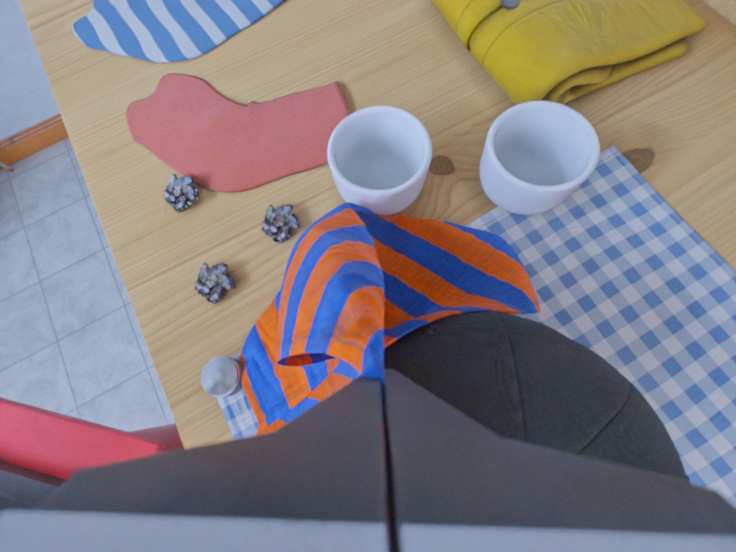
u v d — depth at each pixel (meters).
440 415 0.063
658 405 0.247
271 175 0.315
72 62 0.370
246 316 0.283
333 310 0.119
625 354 0.258
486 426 0.146
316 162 0.316
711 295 0.266
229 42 0.365
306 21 0.367
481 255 0.258
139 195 0.320
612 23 0.294
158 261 0.301
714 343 0.256
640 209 0.288
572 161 0.273
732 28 0.334
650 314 0.265
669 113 0.312
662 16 0.307
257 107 0.335
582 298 0.271
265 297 0.287
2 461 0.292
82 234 1.339
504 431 0.144
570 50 0.274
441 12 0.340
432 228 0.278
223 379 0.253
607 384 0.164
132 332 1.221
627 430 0.150
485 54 0.310
